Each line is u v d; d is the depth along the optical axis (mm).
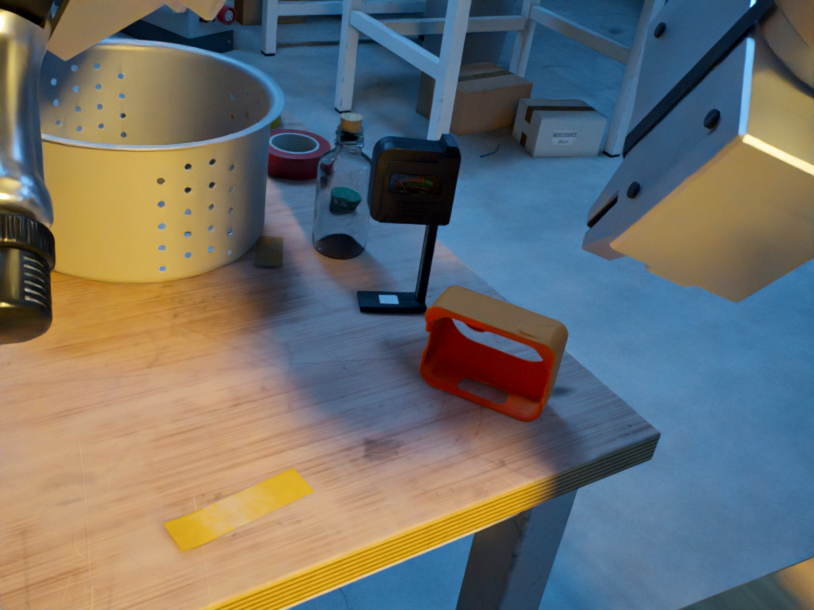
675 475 1829
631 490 1772
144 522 396
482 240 2594
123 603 359
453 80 2693
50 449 426
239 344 517
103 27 272
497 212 2768
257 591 375
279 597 386
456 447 467
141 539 388
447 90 2701
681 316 2379
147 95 662
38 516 391
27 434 432
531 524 519
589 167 3186
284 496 420
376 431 469
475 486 444
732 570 1629
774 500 1807
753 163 249
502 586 549
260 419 464
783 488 1842
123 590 365
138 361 491
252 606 379
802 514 1783
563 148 3218
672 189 269
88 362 485
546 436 485
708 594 1572
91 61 635
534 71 4082
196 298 551
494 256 2521
